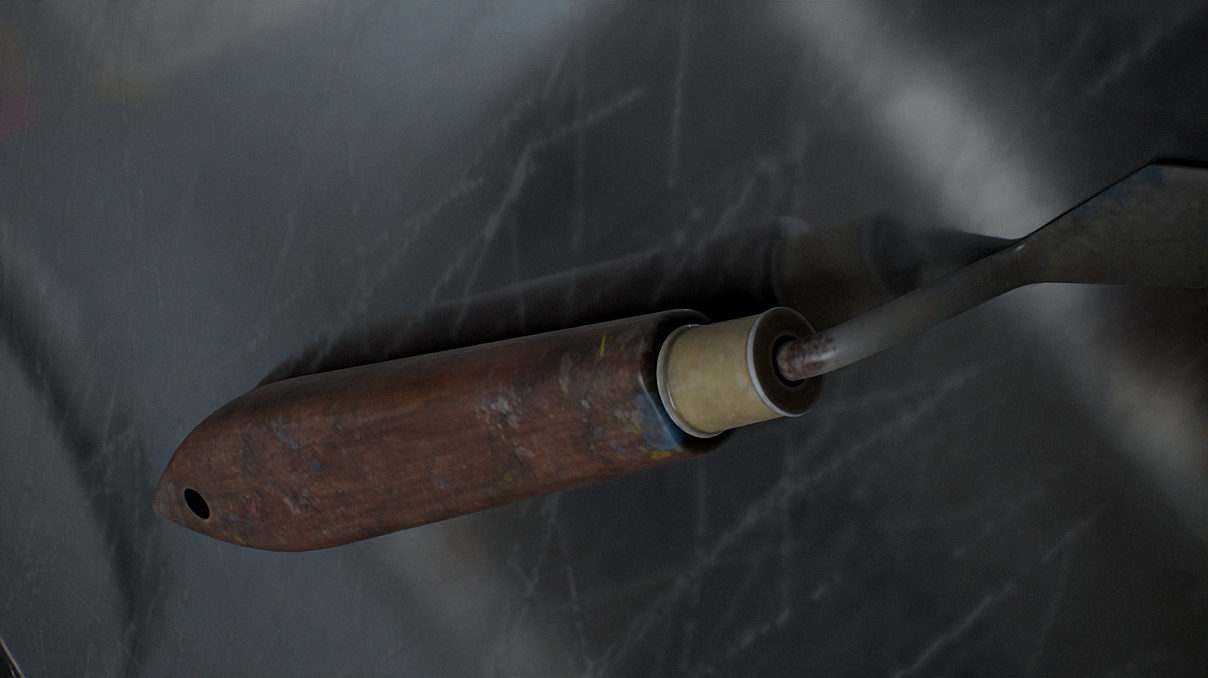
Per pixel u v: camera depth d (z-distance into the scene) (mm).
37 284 210
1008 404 135
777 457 152
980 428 138
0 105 196
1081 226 122
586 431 144
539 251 157
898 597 152
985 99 123
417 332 172
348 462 168
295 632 214
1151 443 129
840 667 161
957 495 142
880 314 128
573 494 170
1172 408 126
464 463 156
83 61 182
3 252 211
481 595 187
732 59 134
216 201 180
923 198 130
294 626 213
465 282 164
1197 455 127
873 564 152
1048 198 124
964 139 126
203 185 180
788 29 130
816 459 150
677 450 139
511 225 157
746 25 132
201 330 193
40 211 201
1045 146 122
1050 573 141
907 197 131
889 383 141
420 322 171
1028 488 138
